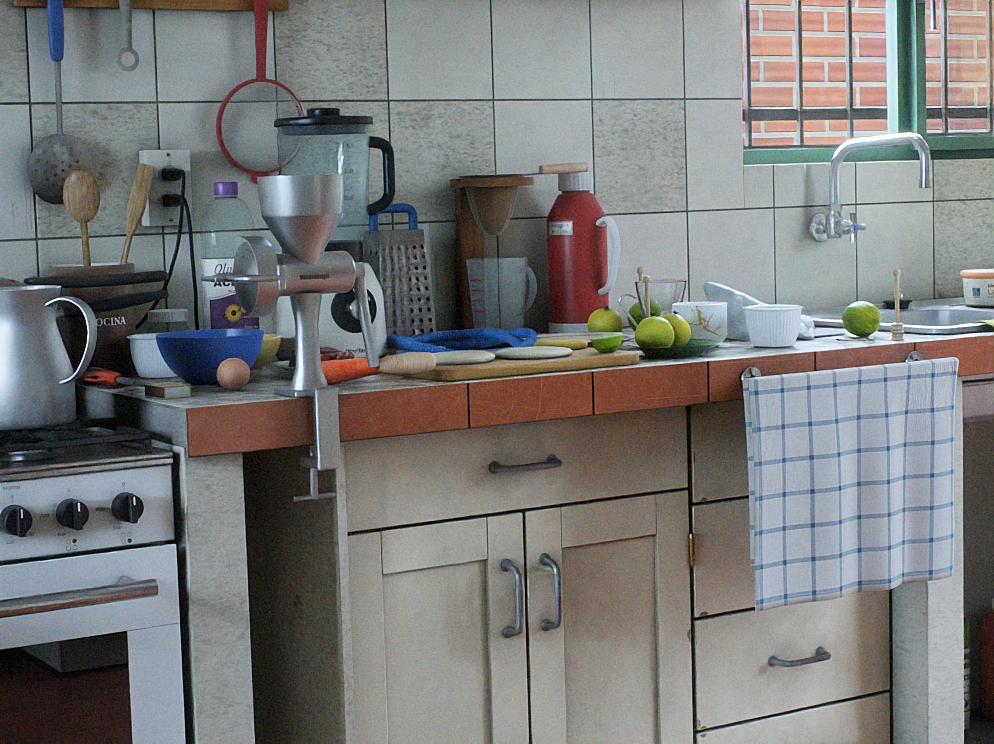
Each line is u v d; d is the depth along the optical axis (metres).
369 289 2.925
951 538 3.028
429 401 2.589
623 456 2.877
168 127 3.010
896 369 2.943
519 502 2.788
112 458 2.395
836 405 2.884
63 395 2.436
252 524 2.847
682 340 2.938
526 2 3.328
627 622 2.910
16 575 2.337
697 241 3.548
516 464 2.781
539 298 3.381
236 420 2.448
